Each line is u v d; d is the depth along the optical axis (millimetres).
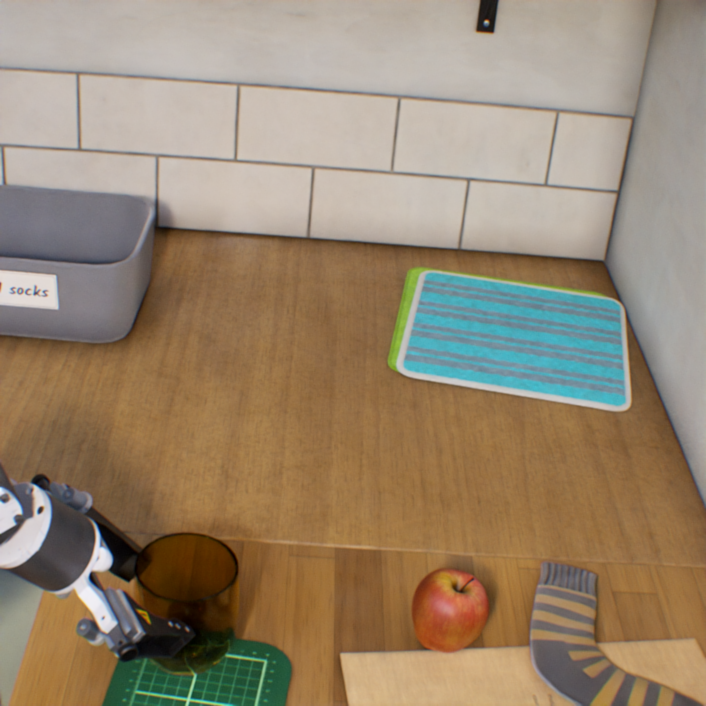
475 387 1272
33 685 864
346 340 1339
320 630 941
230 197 1524
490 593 995
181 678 881
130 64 1444
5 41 1427
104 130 1477
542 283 1504
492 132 1480
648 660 934
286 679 889
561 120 1472
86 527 775
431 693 886
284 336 1335
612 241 1549
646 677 917
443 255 1549
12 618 1104
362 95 1458
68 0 1402
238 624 939
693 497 1136
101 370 1242
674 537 1080
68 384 1214
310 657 915
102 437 1140
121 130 1478
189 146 1489
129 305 1281
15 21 1415
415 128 1478
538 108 1470
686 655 942
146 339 1304
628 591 1011
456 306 1420
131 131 1478
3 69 1440
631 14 1413
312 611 959
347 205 1530
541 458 1172
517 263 1548
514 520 1084
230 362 1277
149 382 1230
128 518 1039
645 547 1064
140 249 1273
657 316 1330
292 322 1363
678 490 1144
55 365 1243
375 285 1460
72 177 1509
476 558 1033
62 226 1402
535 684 902
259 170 1506
